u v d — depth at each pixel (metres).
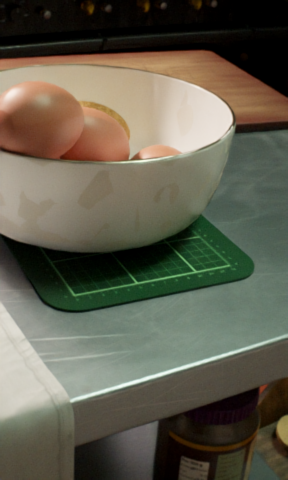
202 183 0.594
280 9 2.007
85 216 0.561
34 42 1.695
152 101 0.741
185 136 0.724
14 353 0.509
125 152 0.632
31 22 1.694
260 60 2.801
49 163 0.537
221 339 0.540
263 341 0.541
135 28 1.955
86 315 0.555
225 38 1.935
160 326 0.549
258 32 1.956
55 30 1.730
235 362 0.531
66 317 0.551
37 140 0.537
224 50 2.574
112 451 1.108
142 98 0.745
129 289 0.584
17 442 0.457
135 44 1.819
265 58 2.774
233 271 0.617
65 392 0.474
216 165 0.599
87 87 0.750
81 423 0.484
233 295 0.591
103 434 0.499
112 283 0.590
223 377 0.532
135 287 0.587
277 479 1.077
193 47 2.823
